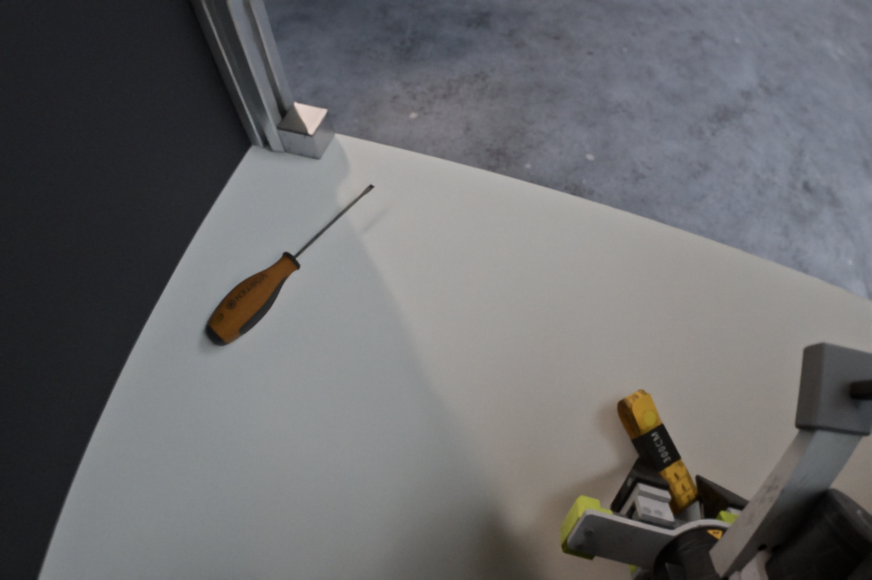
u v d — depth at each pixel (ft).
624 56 5.112
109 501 1.069
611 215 1.424
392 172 1.507
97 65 0.864
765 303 1.283
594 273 1.340
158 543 1.028
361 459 1.134
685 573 0.686
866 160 4.494
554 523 1.054
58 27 0.726
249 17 1.160
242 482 1.107
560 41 5.214
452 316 1.294
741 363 1.206
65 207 0.909
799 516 0.557
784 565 0.498
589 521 0.806
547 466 1.116
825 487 0.532
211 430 1.165
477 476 1.111
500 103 4.748
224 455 1.136
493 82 4.890
